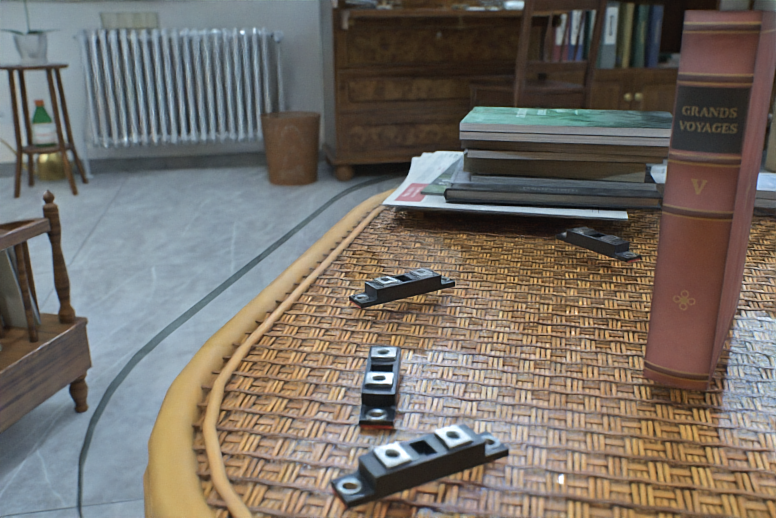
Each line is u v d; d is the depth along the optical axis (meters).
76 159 3.327
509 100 2.937
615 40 3.624
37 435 1.330
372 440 0.422
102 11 3.416
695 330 0.429
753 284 0.653
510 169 0.843
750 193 0.492
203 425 0.428
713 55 0.383
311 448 0.413
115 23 3.325
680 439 0.412
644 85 3.696
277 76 3.664
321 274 0.691
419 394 0.465
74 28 3.414
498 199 0.810
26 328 1.323
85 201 3.057
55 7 3.372
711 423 0.429
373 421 0.400
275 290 0.634
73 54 3.447
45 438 1.320
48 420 1.380
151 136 3.528
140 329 1.784
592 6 2.804
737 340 0.548
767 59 0.439
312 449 0.412
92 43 3.319
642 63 3.688
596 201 0.791
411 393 0.466
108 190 3.253
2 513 1.119
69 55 3.445
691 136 0.400
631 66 3.717
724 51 0.380
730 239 0.415
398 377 0.445
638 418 0.436
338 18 3.143
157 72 3.413
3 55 3.390
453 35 3.279
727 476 0.385
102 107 3.413
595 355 0.524
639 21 3.620
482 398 0.458
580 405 0.459
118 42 3.414
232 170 3.669
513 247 0.762
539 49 3.652
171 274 2.170
